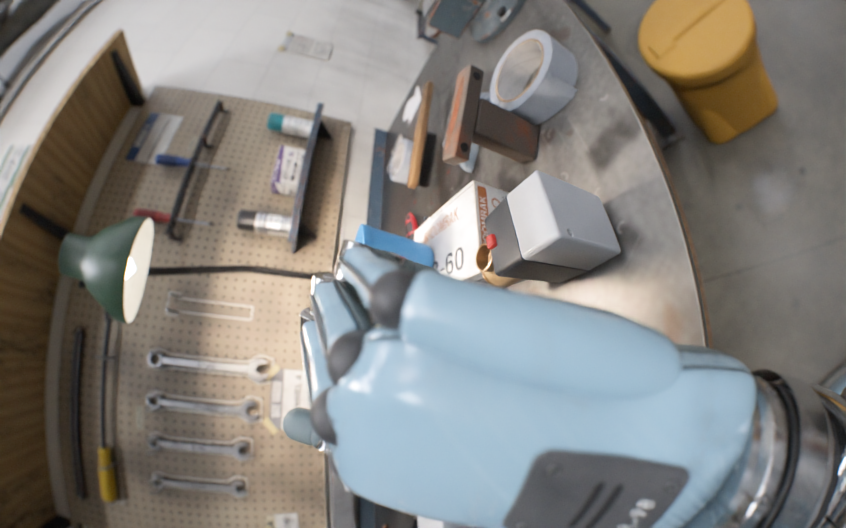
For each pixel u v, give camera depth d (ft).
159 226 1.945
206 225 2.154
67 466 1.006
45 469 0.853
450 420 0.183
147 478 1.377
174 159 1.989
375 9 4.174
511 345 0.185
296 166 2.422
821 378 0.938
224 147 2.378
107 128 1.717
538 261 0.627
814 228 1.144
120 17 1.948
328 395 0.232
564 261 0.640
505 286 0.862
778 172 1.454
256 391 2.022
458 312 0.194
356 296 0.433
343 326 0.262
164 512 1.341
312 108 3.022
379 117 3.435
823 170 0.996
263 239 2.369
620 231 0.679
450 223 1.112
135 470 1.347
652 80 2.719
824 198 1.023
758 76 1.176
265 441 1.934
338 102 3.212
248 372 1.979
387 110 3.532
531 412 0.176
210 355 1.928
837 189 0.881
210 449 1.682
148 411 1.458
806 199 1.204
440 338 0.197
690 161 2.375
